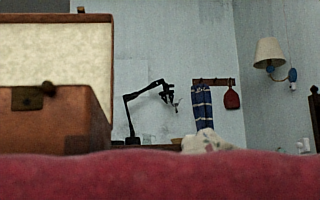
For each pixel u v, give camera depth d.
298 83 2.349
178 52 3.531
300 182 0.493
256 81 3.070
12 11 3.898
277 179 0.493
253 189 0.486
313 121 2.024
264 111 2.906
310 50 2.201
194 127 3.342
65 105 0.589
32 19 1.155
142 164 0.487
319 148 1.969
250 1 3.210
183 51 3.539
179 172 0.484
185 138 0.821
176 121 3.342
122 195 0.474
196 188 0.476
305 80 2.261
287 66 2.499
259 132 3.018
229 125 3.375
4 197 0.459
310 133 2.210
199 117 3.271
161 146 2.773
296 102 2.377
